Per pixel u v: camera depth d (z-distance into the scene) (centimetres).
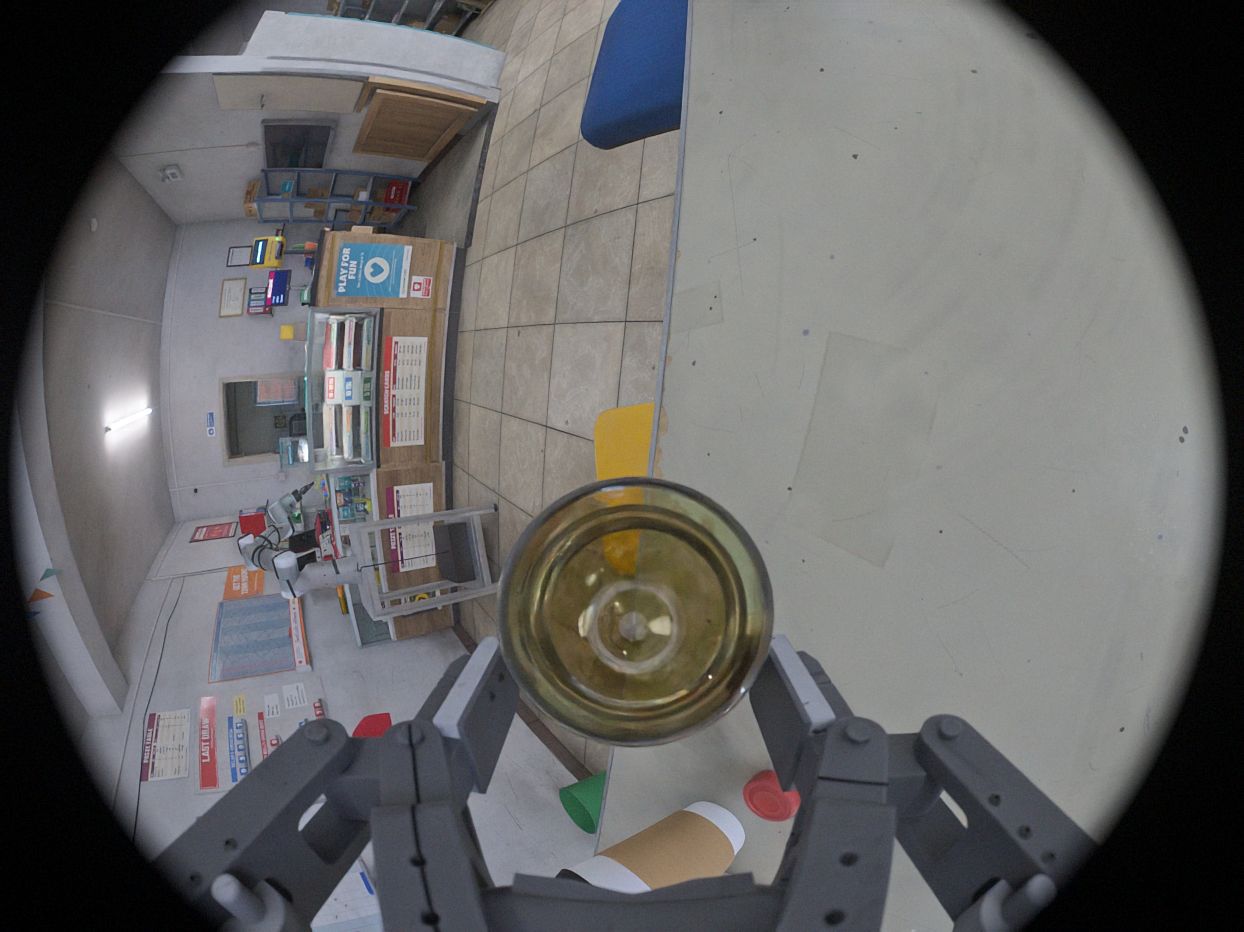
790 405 15.0
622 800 26.0
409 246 190.8
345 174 255.1
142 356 203.7
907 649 11.8
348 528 189.3
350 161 233.0
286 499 198.3
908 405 11.5
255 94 95.6
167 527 274.6
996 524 9.4
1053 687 7.1
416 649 243.1
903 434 11.8
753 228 14.8
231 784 94.3
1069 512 7.3
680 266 18.0
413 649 242.3
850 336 12.8
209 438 326.2
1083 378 6.5
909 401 11.5
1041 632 7.8
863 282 12.0
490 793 150.6
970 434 10.0
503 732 8.7
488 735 7.7
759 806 15.6
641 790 24.1
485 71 176.8
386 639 239.2
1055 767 6.0
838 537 13.9
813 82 10.8
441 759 5.5
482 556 195.8
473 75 173.6
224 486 350.9
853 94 9.8
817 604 14.7
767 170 13.7
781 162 13.2
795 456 15.0
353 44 112.7
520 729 195.1
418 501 236.7
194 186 161.8
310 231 346.2
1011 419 8.8
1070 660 6.7
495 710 8.4
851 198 11.5
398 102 159.1
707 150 15.6
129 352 173.2
